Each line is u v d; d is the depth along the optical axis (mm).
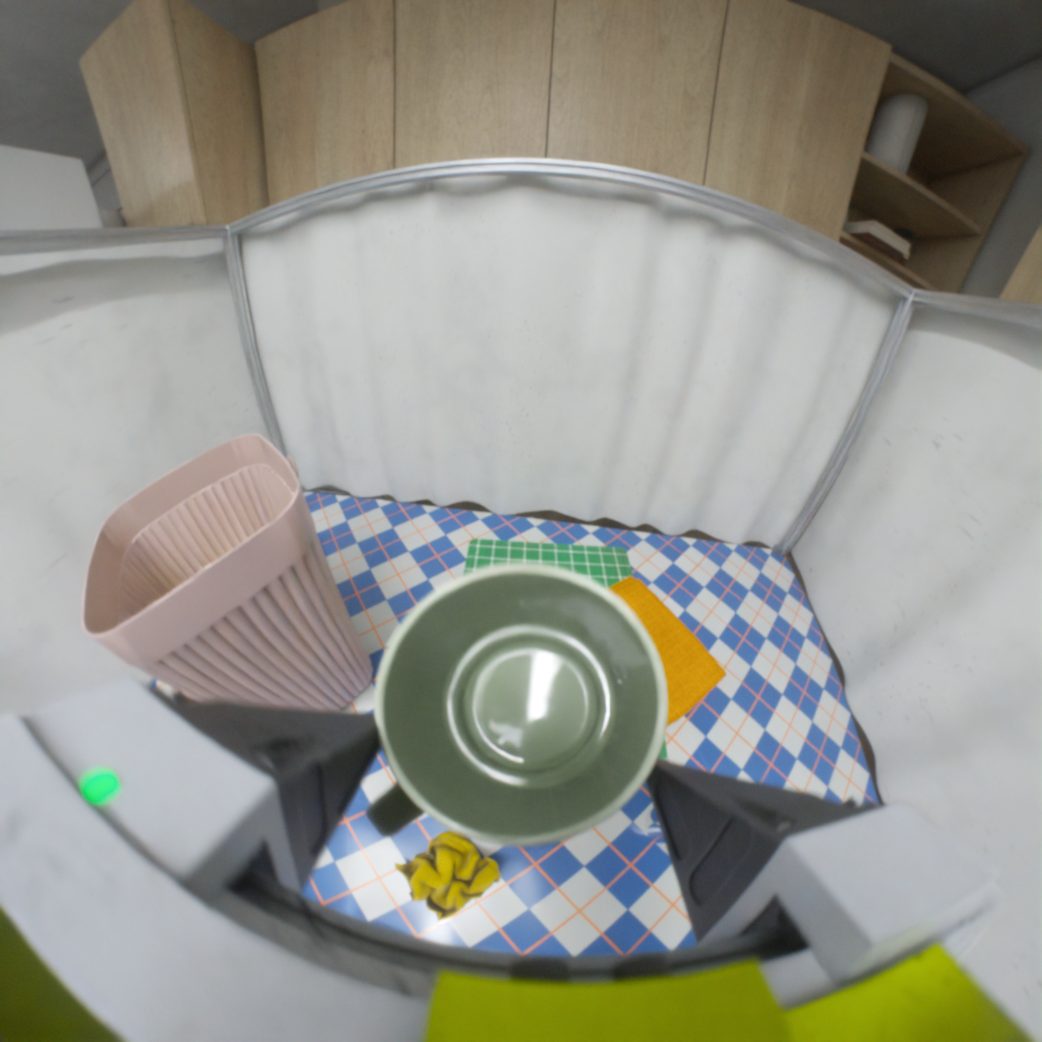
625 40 245
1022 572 109
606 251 347
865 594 356
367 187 278
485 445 585
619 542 616
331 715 73
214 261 321
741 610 492
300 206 287
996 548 141
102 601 127
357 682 341
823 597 458
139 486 304
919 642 226
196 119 243
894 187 287
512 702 147
